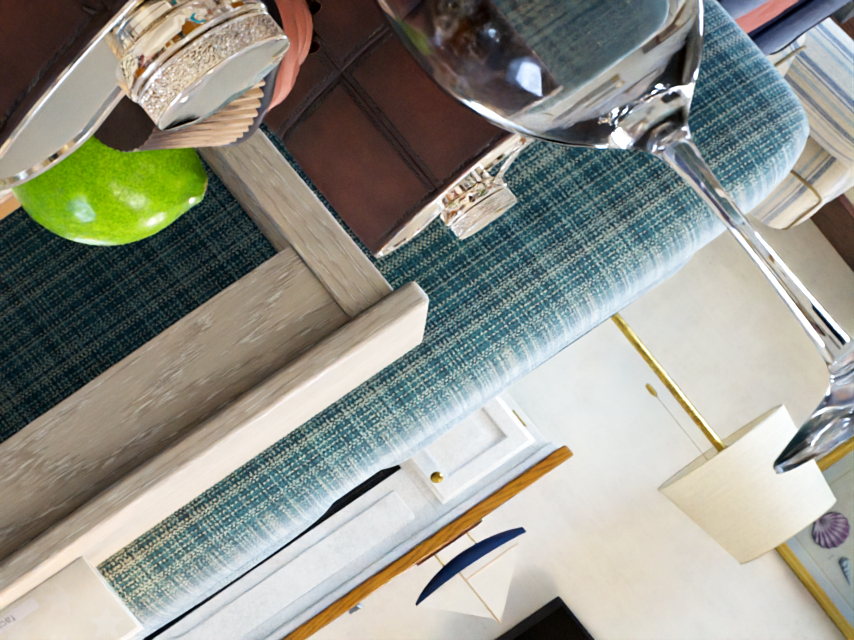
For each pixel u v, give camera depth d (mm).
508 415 4792
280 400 1643
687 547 5184
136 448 1664
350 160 613
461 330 1992
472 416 4793
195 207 2013
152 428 1664
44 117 278
